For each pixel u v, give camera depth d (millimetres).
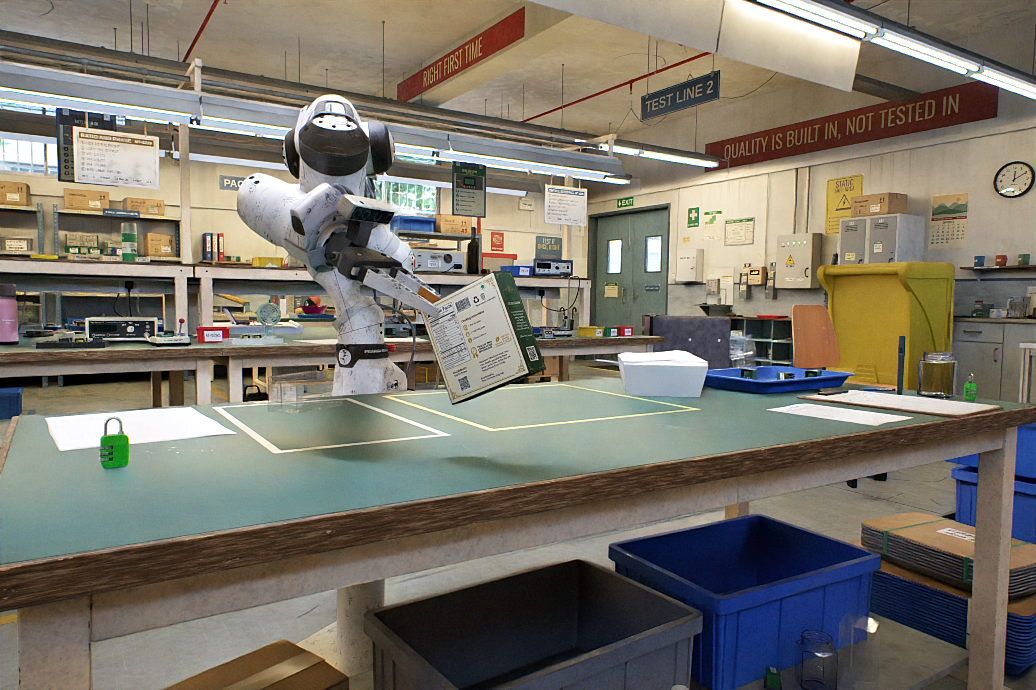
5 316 2795
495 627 1445
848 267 6089
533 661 1505
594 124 9922
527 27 5763
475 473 844
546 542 863
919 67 6896
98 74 5929
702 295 9271
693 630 1281
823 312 4128
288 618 2122
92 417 1185
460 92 7259
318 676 1184
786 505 3375
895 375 5860
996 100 6341
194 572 611
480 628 1424
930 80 6813
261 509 691
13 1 6057
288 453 938
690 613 1313
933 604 1981
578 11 3365
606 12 3448
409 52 7122
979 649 1539
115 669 1826
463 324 881
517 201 10674
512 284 869
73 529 627
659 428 1160
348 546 685
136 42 6976
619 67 7489
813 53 4285
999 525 1500
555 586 1534
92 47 5155
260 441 1011
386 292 917
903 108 7027
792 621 1497
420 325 4255
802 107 7974
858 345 6150
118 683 1761
